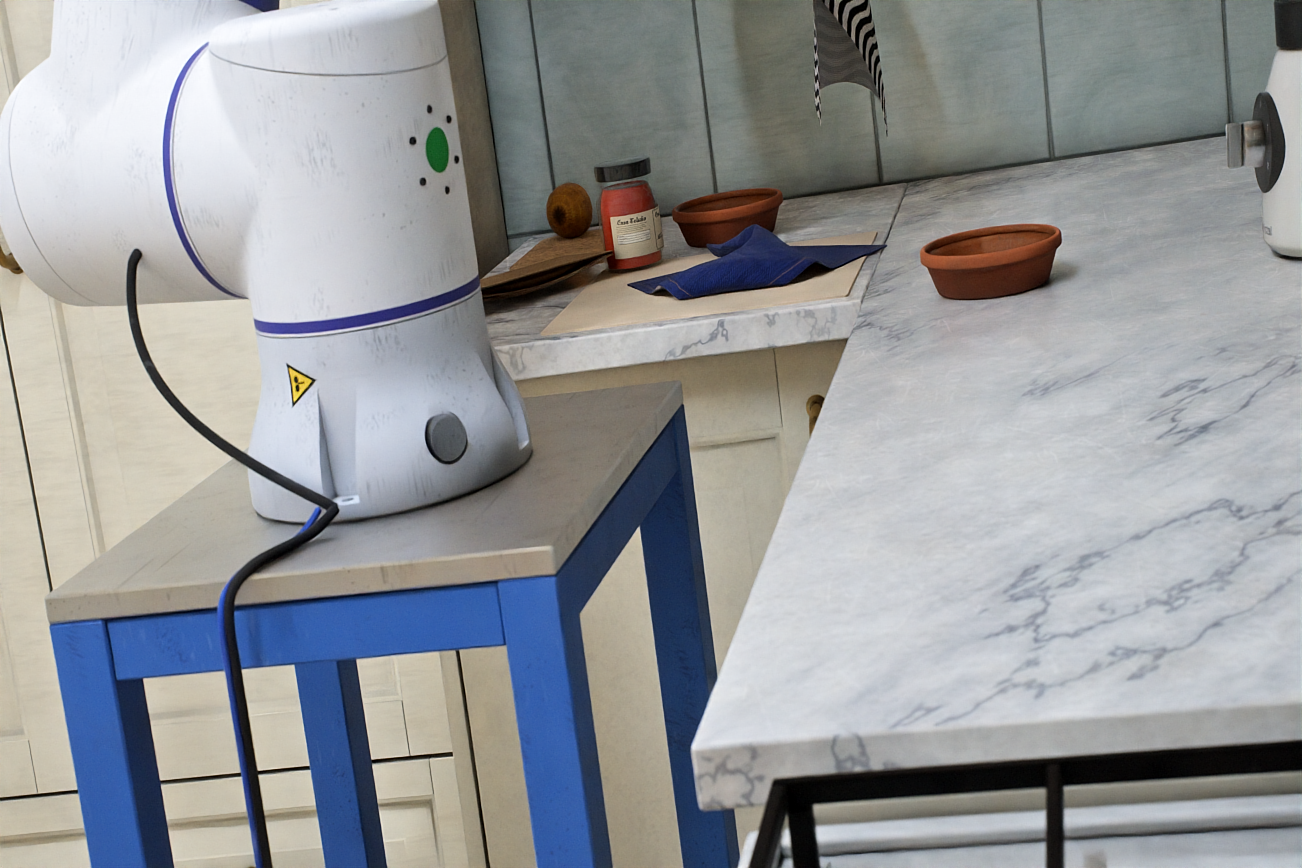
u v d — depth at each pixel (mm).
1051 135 2536
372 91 1419
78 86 1527
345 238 1429
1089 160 2496
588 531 1406
